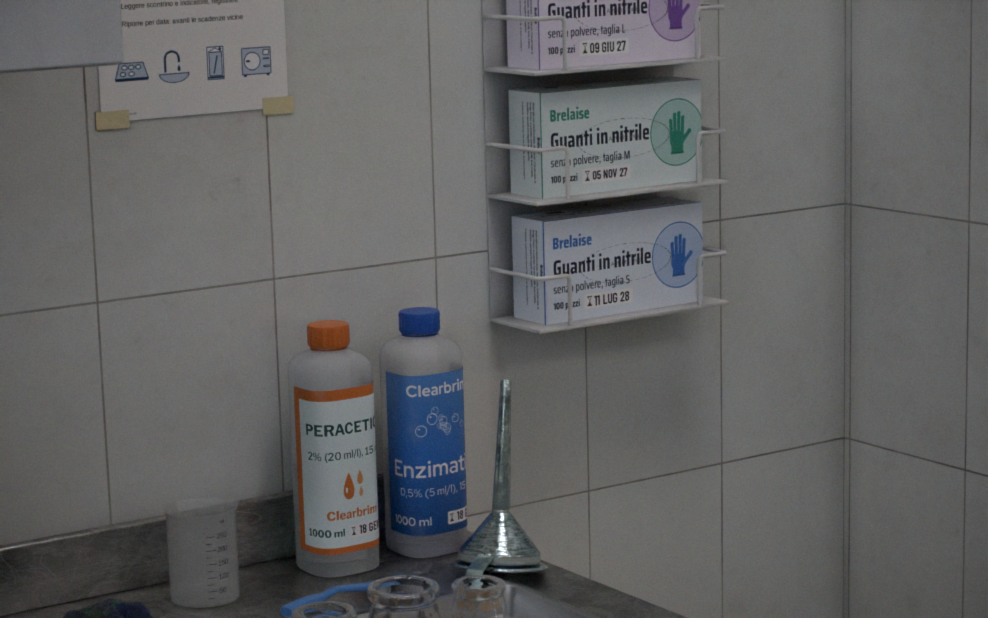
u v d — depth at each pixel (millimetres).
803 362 2790
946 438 2695
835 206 2782
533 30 2414
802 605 2849
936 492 2721
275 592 2282
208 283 2318
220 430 2350
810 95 2733
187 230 2296
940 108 2633
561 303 2473
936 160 2649
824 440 2829
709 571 2754
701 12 2622
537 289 2471
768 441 2777
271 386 2376
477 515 2549
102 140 2230
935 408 2704
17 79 2171
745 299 2723
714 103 2652
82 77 2208
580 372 2600
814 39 2724
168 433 2317
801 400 2797
